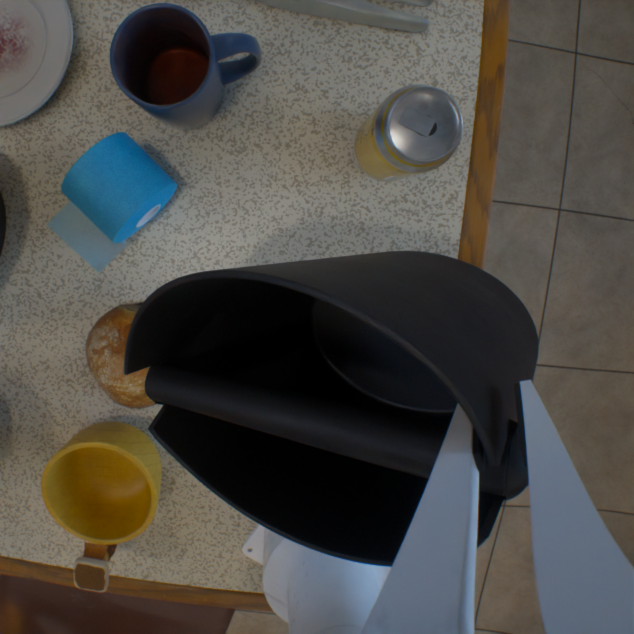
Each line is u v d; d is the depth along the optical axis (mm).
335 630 328
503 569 1289
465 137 473
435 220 480
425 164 361
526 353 220
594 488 1265
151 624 806
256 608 516
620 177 1200
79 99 479
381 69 470
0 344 500
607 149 1196
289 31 469
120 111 479
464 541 110
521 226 1217
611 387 1242
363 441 175
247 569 513
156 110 384
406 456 166
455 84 469
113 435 450
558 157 1201
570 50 1179
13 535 517
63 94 479
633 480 1260
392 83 471
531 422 138
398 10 465
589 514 102
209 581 515
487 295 233
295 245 485
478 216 478
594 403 1246
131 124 480
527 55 1184
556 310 1230
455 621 92
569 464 117
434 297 190
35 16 468
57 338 498
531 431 135
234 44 385
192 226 486
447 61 468
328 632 328
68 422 505
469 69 468
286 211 483
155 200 425
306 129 476
